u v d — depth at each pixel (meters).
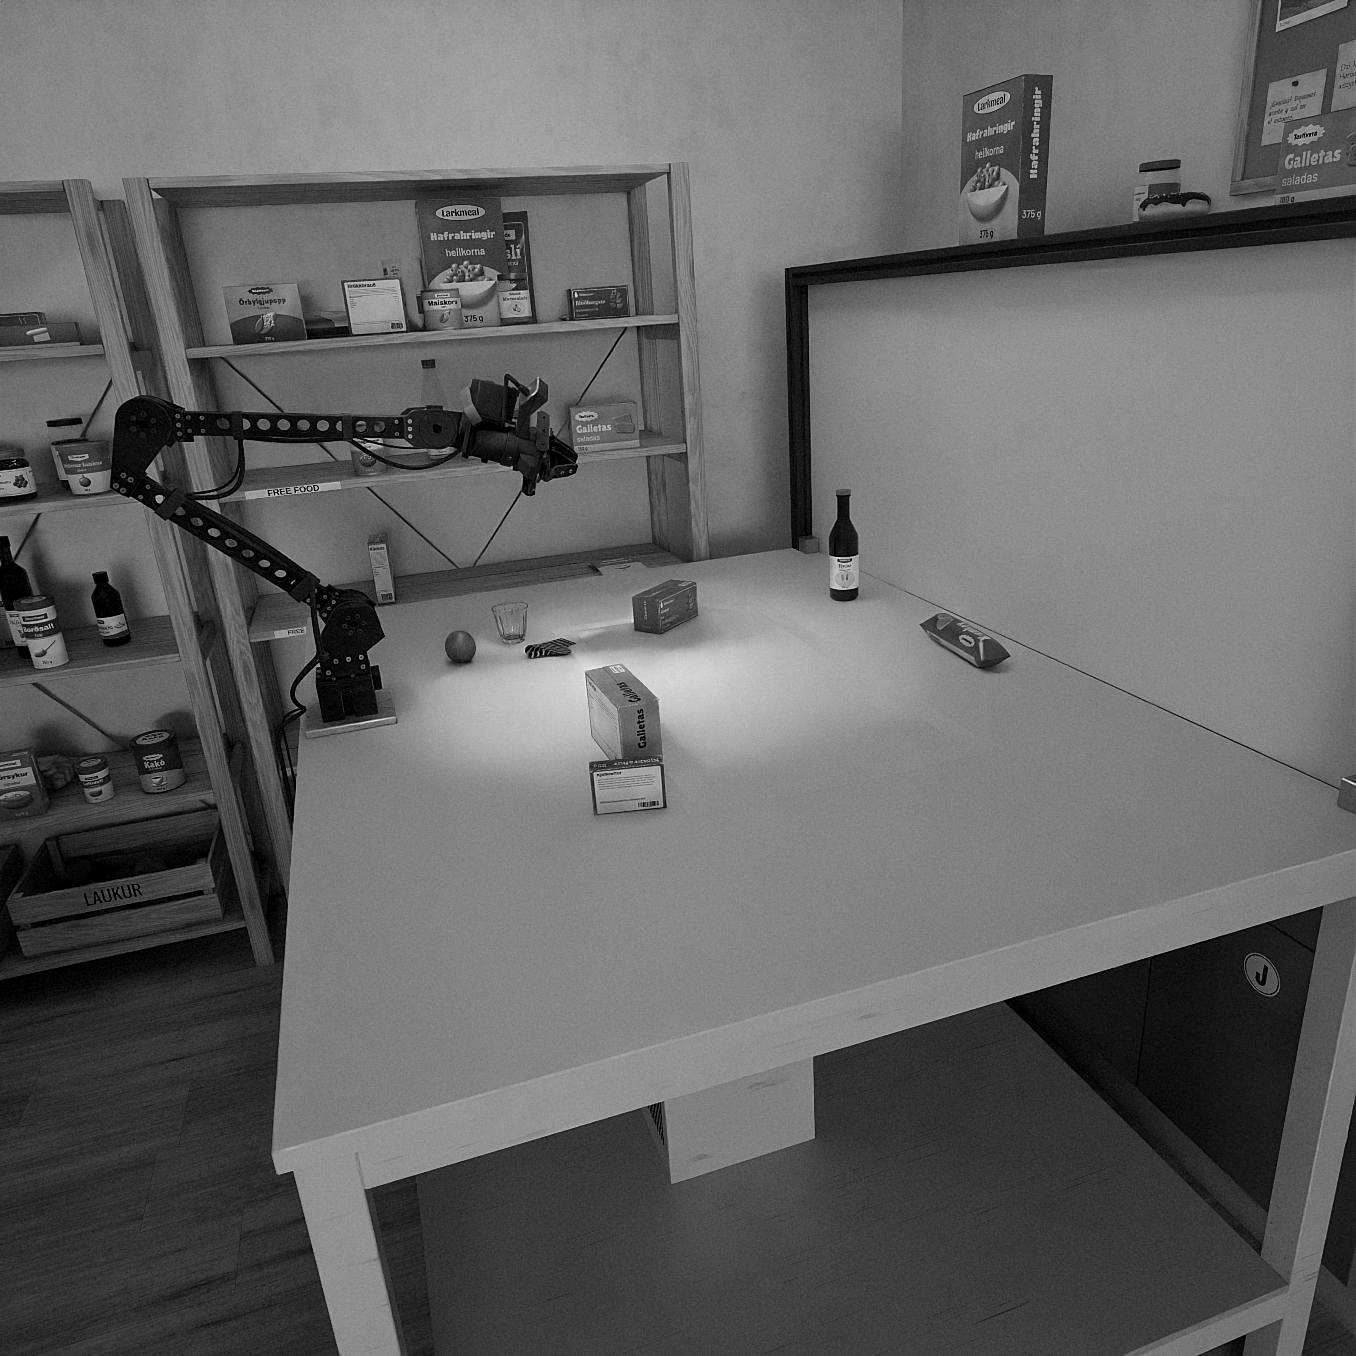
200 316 2.402
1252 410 1.231
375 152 2.409
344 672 1.569
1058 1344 1.274
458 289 2.248
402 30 2.350
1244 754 1.304
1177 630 1.405
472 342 2.608
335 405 2.553
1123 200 2.060
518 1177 1.575
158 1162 1.958
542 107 2.490
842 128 2.730
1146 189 1.787
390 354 2.556
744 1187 1.530
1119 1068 1.841
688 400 2.428
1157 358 1.359
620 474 2.835
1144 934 1.029
